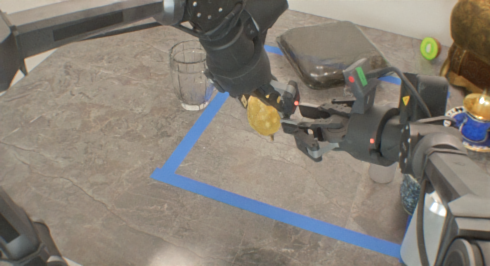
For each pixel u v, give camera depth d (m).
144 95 1.094
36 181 0.899
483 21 0.963
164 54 1.217
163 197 0.874
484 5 0.965
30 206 0.853
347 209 0.850
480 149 0.921
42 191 0.881
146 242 0.800
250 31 0.602
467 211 0.291
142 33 1.295
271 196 0.875
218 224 0.829
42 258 0.564
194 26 0.577
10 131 1.006
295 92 0.678
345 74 0.595
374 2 1.269
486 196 0.314
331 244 0.796
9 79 0.426
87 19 0.461
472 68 1.056
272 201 0.866
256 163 0.936
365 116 0.614
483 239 0.290
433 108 0.540
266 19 0.591
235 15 0.556
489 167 0.920
